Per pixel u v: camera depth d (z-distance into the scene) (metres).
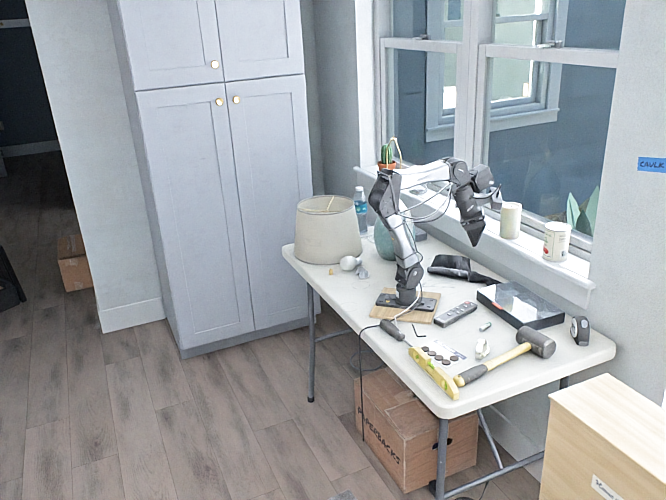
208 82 2.481
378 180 1.722
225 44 2.455
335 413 2.549
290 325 3.205
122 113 2.942
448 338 1.700
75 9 2.702
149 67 2.365
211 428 2.502
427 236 2.428
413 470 2.082
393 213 1.701
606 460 0.946
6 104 7.445
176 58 2.401
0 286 3.695
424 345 1.671
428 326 1.768
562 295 1.816
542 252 1.911
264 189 2.764
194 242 2.712
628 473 0.908
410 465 2.065
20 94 7.470
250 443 2.403
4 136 7.560
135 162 3.051
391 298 1.902
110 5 2.591
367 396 2.242
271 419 2.535
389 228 1.736
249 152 2.670
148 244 3.233
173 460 2.336
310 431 2.451
